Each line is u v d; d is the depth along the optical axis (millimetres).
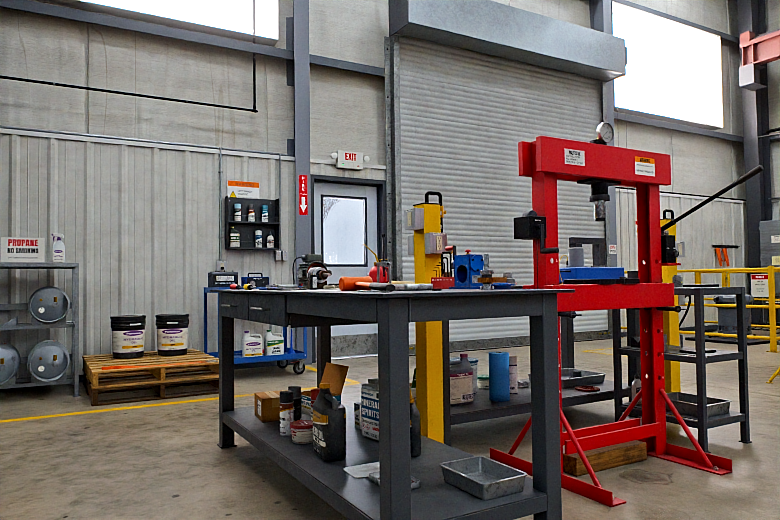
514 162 8319
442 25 7268
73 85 5624
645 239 3160
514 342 8138
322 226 7023
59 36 5753
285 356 5826
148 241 5968
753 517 2259
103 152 5792
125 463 3043
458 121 7869
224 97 6527
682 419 2957
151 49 6178
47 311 4934
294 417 2900
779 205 10894
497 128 8191
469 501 1920
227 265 6350
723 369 5905
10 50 5540
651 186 3084
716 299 8578
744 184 11441
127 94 5859
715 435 3439
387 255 7289
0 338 5327
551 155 2690
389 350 1703
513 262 8212
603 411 4099
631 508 2362
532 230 2652
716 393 4686
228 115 6544
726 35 11037
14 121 5549
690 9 10747
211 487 2668
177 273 6096
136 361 5073
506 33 7774
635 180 2970
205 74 6436
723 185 11090
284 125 6866
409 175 7440
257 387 5217
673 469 2838
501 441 3369
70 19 5686
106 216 5787
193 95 6359
